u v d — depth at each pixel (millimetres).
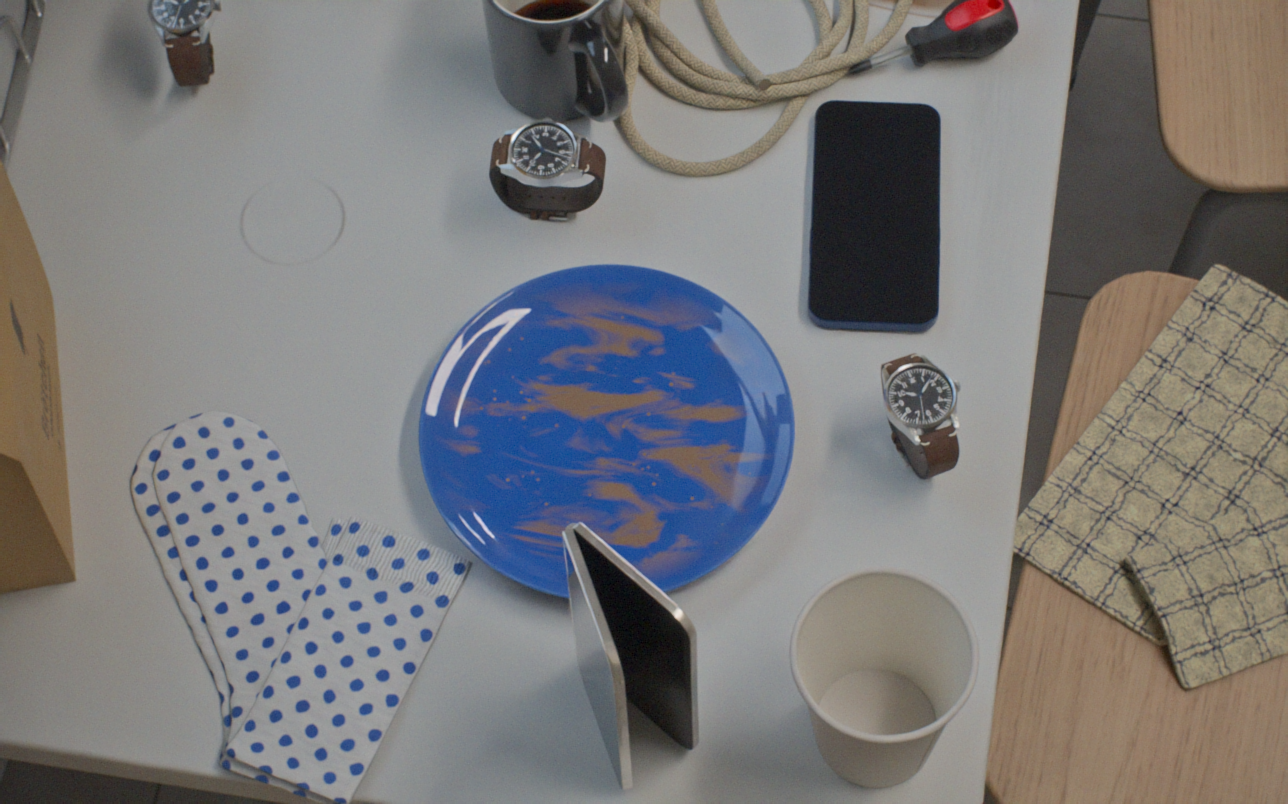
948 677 1342
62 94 1579
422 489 1450
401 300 1507
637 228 1527
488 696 1392
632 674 1353
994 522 1434
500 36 1506
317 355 1491
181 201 1541
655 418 1461
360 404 1476
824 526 1435
